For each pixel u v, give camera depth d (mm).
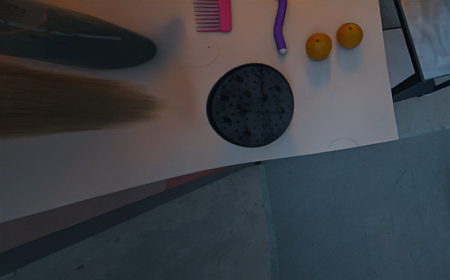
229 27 337
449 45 585
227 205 864
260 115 284
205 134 297
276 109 311
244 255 854
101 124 186
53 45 229
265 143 292
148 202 372
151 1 305
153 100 215
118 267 747
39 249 287
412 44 545
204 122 299
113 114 193
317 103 392
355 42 411
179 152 281
